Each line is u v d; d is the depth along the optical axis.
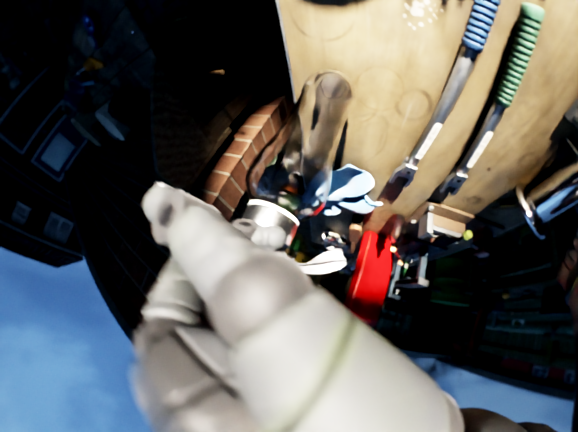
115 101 0.322
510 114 0.091
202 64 0.756
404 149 0.240
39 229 2.602
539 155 0.085
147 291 0.366
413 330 2.824
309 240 4.777
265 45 0.589
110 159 0.686
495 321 1.223
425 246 0.478
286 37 0.160
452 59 0.098
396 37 0.113
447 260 1.625
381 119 0.216
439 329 2.627
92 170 0.871
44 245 2.676
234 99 0.499
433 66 0.118
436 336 2.568
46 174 1.810
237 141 0.570
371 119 0.224
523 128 0.087
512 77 0.056
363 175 0.326
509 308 1.082
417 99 0.162
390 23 0.103
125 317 0.312
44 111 1.331
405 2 0.076
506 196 0.175
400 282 0.552
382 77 0.162
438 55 0.104
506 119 0.100
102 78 0.298
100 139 0.640
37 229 2.514
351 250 0.661
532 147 0.090
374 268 0.521
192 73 0.831
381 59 0.143
